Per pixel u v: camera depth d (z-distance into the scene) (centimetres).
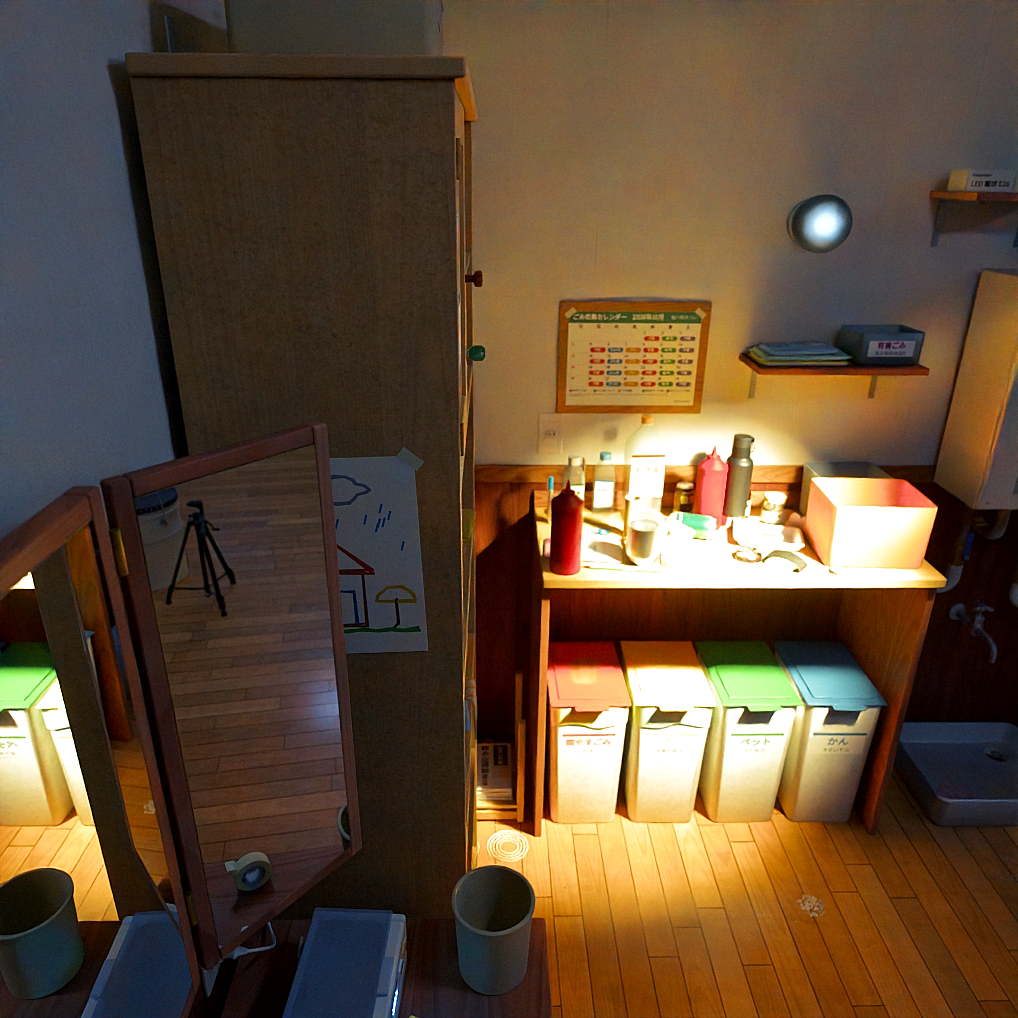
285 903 91.4
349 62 77.1
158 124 79.6
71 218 71.0
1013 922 205.6
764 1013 182.9
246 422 91.8
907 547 197.8
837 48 191.6
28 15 64.4
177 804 75.9
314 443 77.8
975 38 191.2
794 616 252.8
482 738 268.2
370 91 78.7
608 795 231.3
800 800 233.1
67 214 70.3
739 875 218.8
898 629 215.5
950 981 190.5
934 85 195.0
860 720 220.8
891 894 213.4
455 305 86.9
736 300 214.7
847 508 194.1
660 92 194.8
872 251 210.2
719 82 194.1
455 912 104.0
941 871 220.5
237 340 88.1
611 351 218.9
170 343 93.0
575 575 196.4
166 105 78.9
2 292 61.0
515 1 186.9
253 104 79.0
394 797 113.8
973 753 260.3
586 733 221.5
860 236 208.7
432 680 106.1
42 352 66.4
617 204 204.8
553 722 220.0
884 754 223.1
